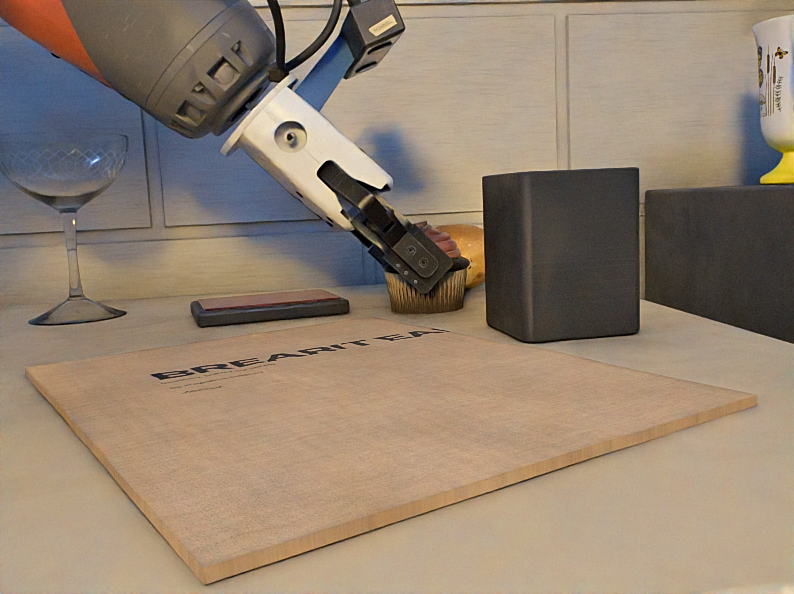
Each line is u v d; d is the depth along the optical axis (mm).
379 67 723
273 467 229
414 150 737
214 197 720
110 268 717
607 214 417
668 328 446
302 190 497
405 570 172
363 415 278
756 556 171
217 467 231
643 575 165
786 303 541
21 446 277
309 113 492
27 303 712
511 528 191
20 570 181
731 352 376
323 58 522
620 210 419
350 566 175
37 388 365
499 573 169
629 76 752
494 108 741
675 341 409
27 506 220
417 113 732
